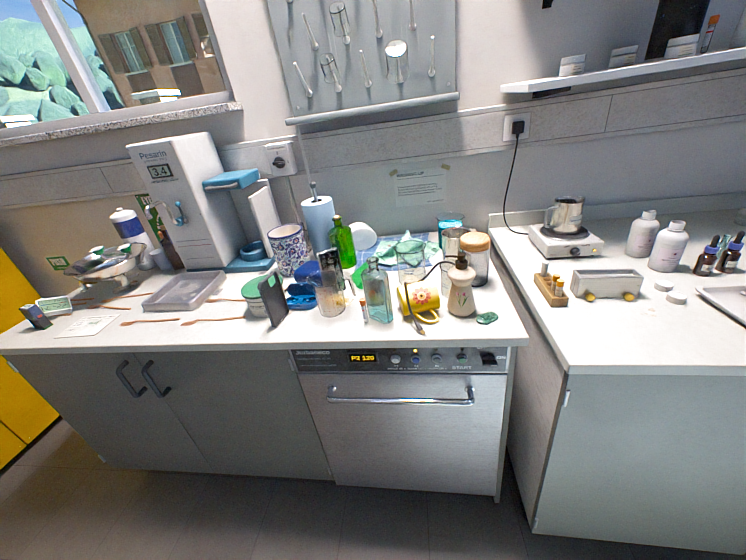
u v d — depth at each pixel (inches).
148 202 55.94
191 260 47.54
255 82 44.21
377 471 43.35
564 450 30.56
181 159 39.90
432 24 37.84
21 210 60.51
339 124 45.56
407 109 43.48
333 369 34.20
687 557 38.66
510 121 40.79
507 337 28.14
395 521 45.68
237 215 51.34
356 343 30.75
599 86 39.56
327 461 44.65
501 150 42.97
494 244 46.18
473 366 31.36
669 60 29.08
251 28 41.10
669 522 34.26
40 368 41.74
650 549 39.65
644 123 39.44
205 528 48.43
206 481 54.66
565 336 27.28
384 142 44.34
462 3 37.22
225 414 41.89
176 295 43.80
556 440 29.97
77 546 48.97
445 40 38.45
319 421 39.23
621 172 44.11
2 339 40.36
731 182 43.10
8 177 55.10
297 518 47.77
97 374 40.87
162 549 46.90
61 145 52.75
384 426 38.06
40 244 64.20
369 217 52.22
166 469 51.99
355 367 33.61
